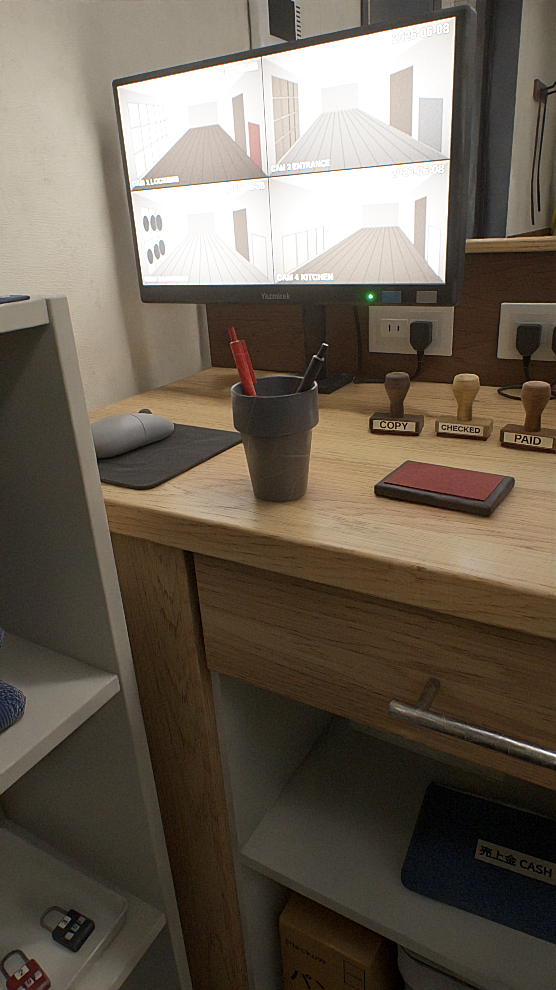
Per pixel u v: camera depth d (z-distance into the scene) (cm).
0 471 55.5
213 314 103.5
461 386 64.5
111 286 88.6
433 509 51.3
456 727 42.7
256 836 74.8
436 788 76.2
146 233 84.2
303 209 72.3
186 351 104.8
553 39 312.6
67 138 78.6
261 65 68.7
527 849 68.2
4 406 51.9
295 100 68.3
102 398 90.3
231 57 70.2
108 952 67.2
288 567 49.3
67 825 75.2
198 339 107.1
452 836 70.2
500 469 58.4
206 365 110.1
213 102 73.0
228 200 76.5
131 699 59.6
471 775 81.1
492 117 269.0
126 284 91.0
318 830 75.0
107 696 57.1
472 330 83.9
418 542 46.4
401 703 44.9
